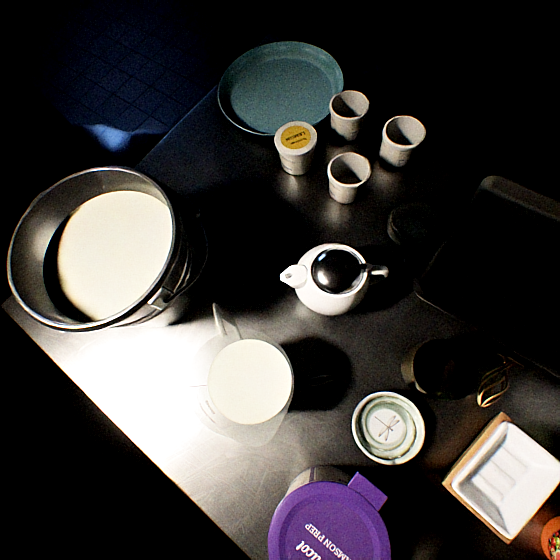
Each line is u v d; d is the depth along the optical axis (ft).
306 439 1.583
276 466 1.565
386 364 1.635
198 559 3.900
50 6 7.320
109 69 6.462
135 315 1.237
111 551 4.036
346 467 1.527
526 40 5.459
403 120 1.811
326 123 2.087
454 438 1.506
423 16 5.876
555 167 1.818
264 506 1.522
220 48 6.250
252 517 1.515
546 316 1.600
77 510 4.221
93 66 6.546
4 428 4.650
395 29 5.864
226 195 2.024
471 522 1.405
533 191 1.693
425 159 1.930
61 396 4.682
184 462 1.620
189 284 1.315
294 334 1.734
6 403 4.753
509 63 5.364
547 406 1.494
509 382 1.543
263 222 1.941
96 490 4.263
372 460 1.522
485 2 5.806
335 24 6.072
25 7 7.444
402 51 5.700
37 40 7.017
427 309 1.686
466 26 5.694
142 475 4.249
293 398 1.644
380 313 1.710
